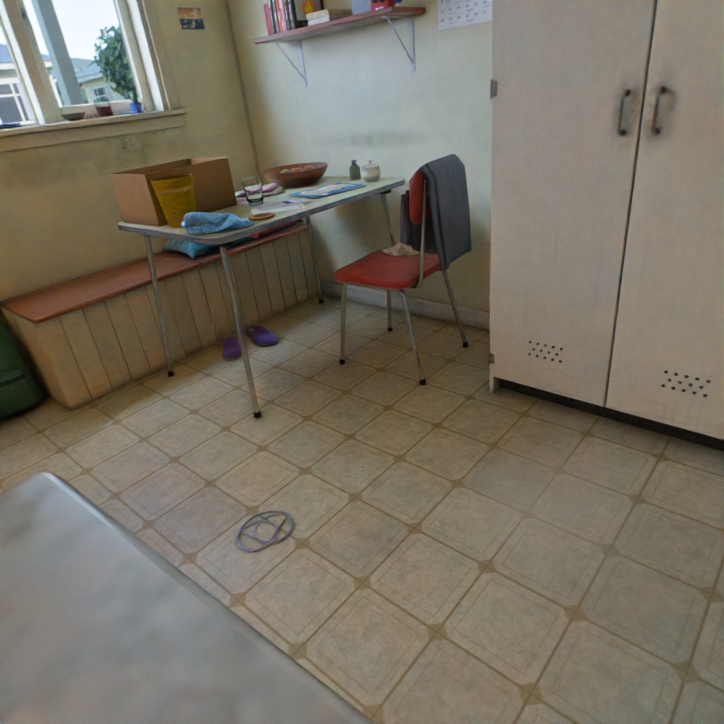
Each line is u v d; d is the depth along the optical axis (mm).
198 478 1813
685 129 1314
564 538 1415
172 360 2652
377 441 1892
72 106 2511
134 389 2454
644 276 1522
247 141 3173
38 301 2322
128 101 2695
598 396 1778
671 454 1665
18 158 2324
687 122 1306
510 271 1800
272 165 3176
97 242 2658
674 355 1559
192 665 169
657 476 1585
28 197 2387
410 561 1402
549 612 1228
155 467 1896
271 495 1695
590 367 1753
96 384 2388
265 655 169
